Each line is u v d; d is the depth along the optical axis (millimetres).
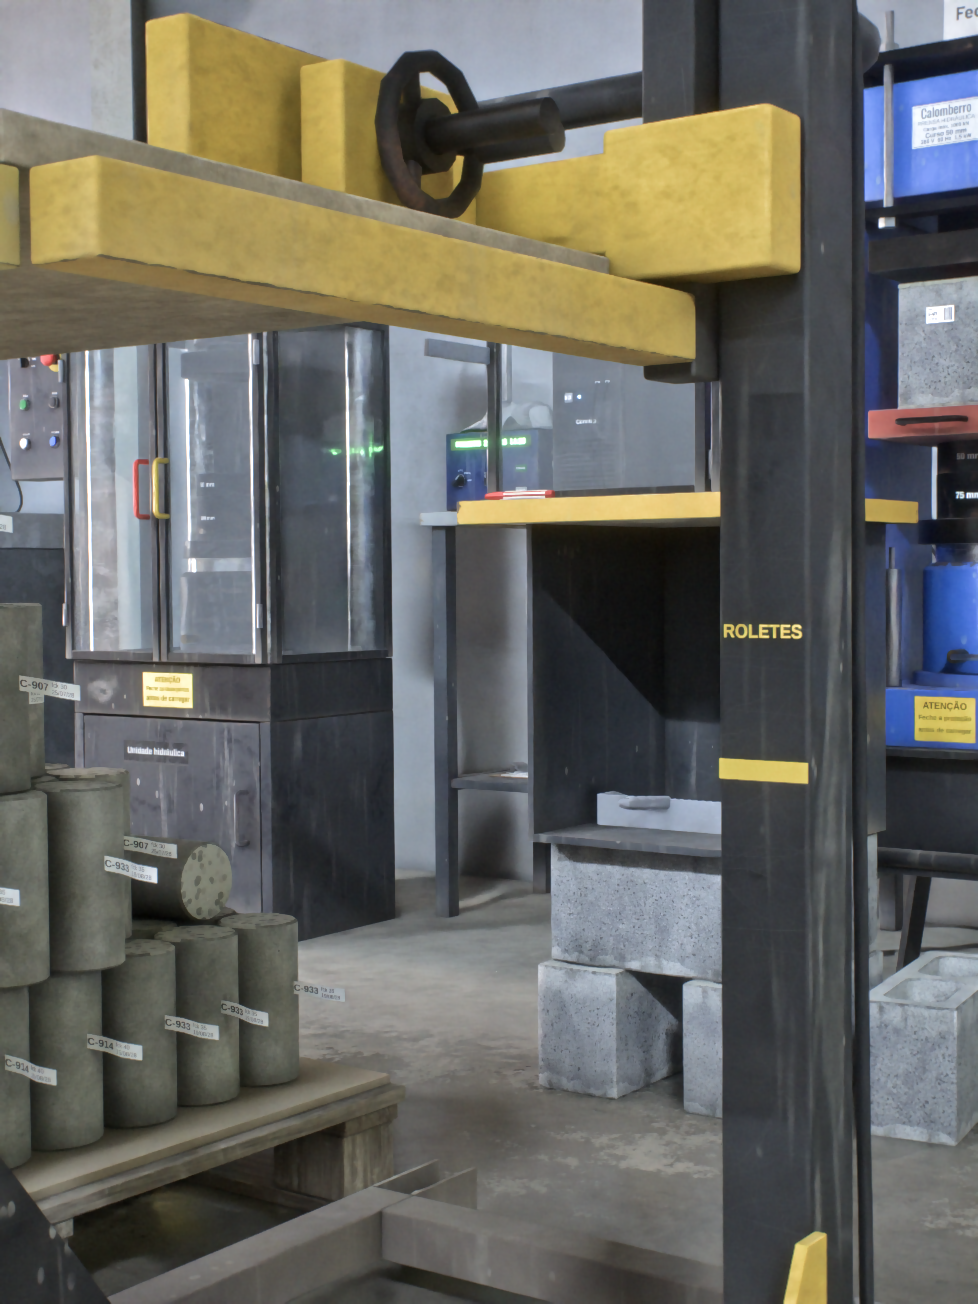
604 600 3069
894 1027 2656
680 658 3208
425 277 911
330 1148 2350
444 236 924
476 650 5004
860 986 1177
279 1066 2373
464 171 1058
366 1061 3106
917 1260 2190
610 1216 2347
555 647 2956
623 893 2886
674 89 1127
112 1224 2335
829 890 1138
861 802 1174
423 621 5102
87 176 744
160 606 4206
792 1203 1131
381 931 4253
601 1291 1918
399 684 5157
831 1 1120
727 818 1147
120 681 4308
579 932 2935
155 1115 2203
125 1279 2151
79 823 2081
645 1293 1888
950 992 2801
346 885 4265
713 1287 1847
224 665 4123
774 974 1133
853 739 1175
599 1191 2442
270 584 4069
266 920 2397
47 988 2101
